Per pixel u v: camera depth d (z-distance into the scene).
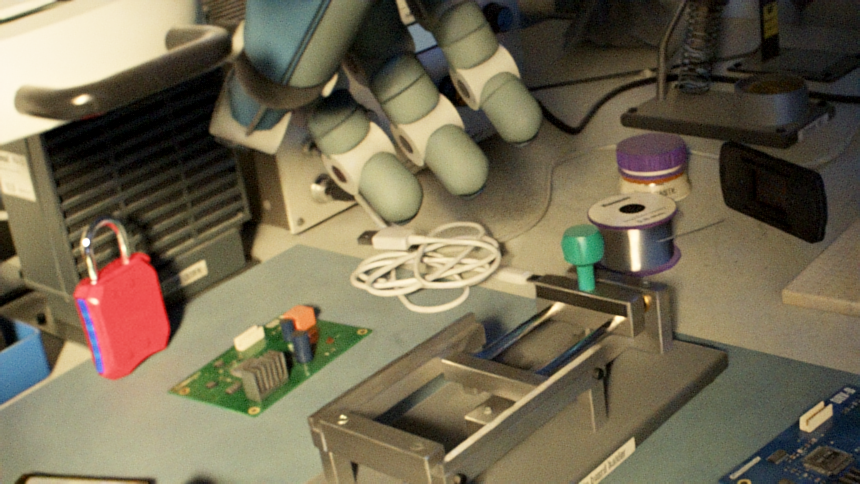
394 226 0.846
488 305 0.722
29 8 0.355
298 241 0.836
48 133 0.649
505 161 0.947
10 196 0.691
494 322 0.702
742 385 0.623
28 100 0.329
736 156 0.808
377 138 0.556
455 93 0.915
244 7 0.867
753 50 1.145
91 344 0.655
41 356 0.671
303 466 0.580
